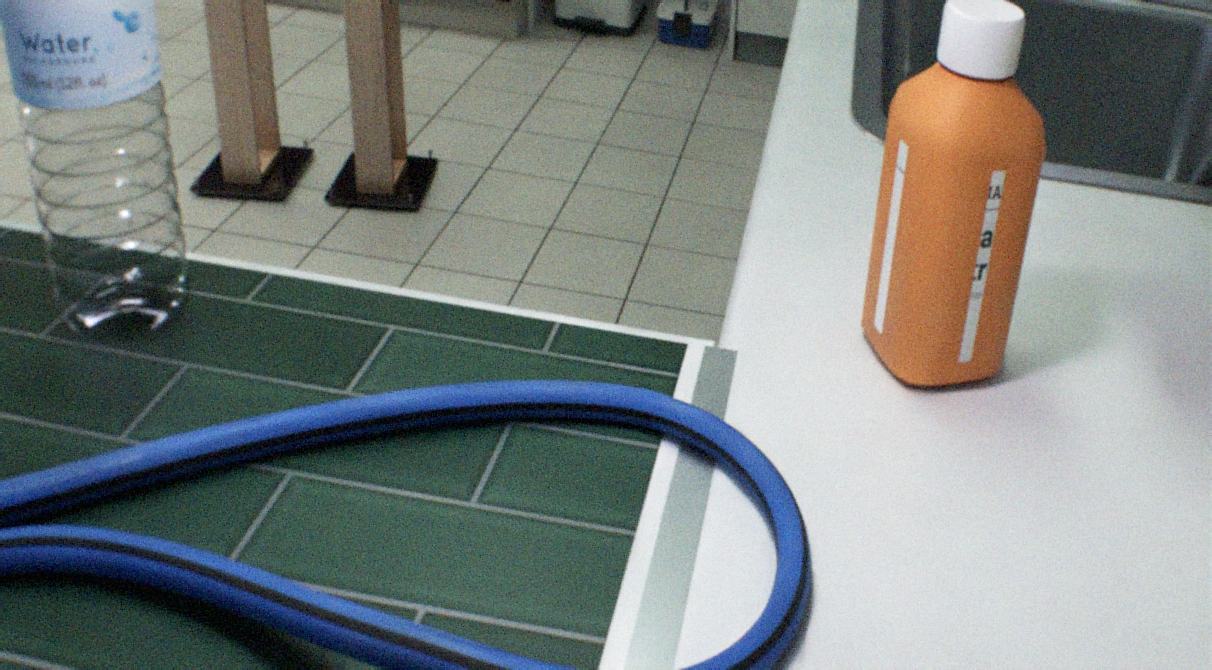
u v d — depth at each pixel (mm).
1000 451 457
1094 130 1070
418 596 359
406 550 375
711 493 416
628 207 2766
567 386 437
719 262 2586
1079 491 441
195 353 451
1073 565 405
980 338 480
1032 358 519
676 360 484
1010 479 443
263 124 2702
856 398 477
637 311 2371
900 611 377
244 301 486
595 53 3645
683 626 361
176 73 3146
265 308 483
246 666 329
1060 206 663
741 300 536
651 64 3620
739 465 416
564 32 3779
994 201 450
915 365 478
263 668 329
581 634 353
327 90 3156
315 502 389
